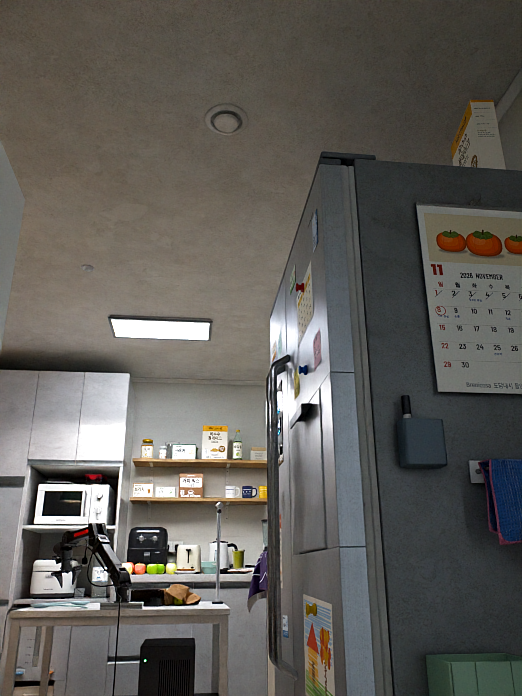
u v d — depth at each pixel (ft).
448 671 3.114
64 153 7.379
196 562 13.252
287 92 6.469
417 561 3.606
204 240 9.316
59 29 5.706
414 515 3.703
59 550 10.396
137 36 5.786
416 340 4.137
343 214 4.440
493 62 6.107
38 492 12.901
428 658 3.375
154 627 12.027
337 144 7.256
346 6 5.494
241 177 7.846
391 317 4.179
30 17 5.582
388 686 3.363
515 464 3.686
